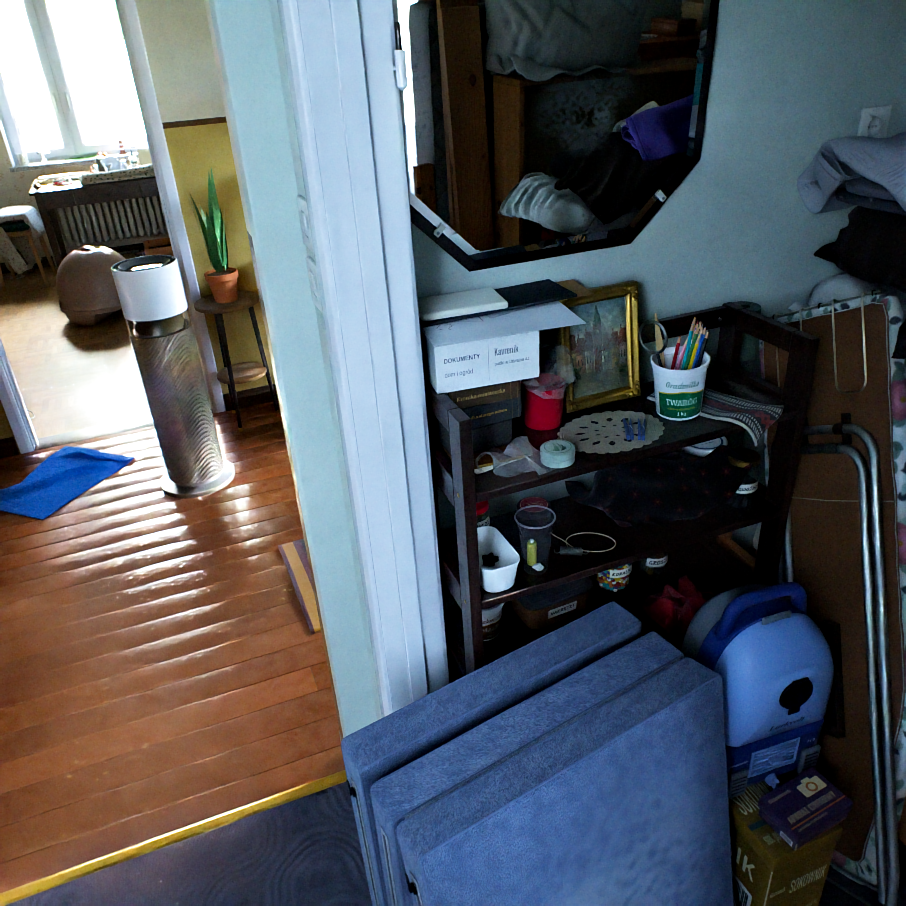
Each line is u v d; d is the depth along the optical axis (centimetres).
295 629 252.4
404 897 123.0
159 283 290.6
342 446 136.2
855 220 155.9
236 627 255.0
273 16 115.1
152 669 240.3
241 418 394.5
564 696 132.3
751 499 164.4
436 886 109.1
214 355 390.1
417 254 141.2
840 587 157.7
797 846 142.8
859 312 150.3
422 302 140.7
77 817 195.7
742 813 150.8
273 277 133.5
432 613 153.5
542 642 144.2
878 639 147.1
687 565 182.9
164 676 237.3
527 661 140.1
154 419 318.7
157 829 191.3
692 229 160.8
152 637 253.2
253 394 404.8
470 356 130.2
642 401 156.4
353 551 162.2
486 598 141.5
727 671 140.7
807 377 146.5
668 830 134.2
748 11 144.5
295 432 147.6
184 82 334.1
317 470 152.9
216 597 269.3
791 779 151.5
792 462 155.4
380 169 112.5
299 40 102.1
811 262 176.6
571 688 133.7
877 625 147.2
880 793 148.9
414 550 145.1
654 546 152.1
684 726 130.2
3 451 370.9
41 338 523.4
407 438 133.9
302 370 142.7
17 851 188.4
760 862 147.3
